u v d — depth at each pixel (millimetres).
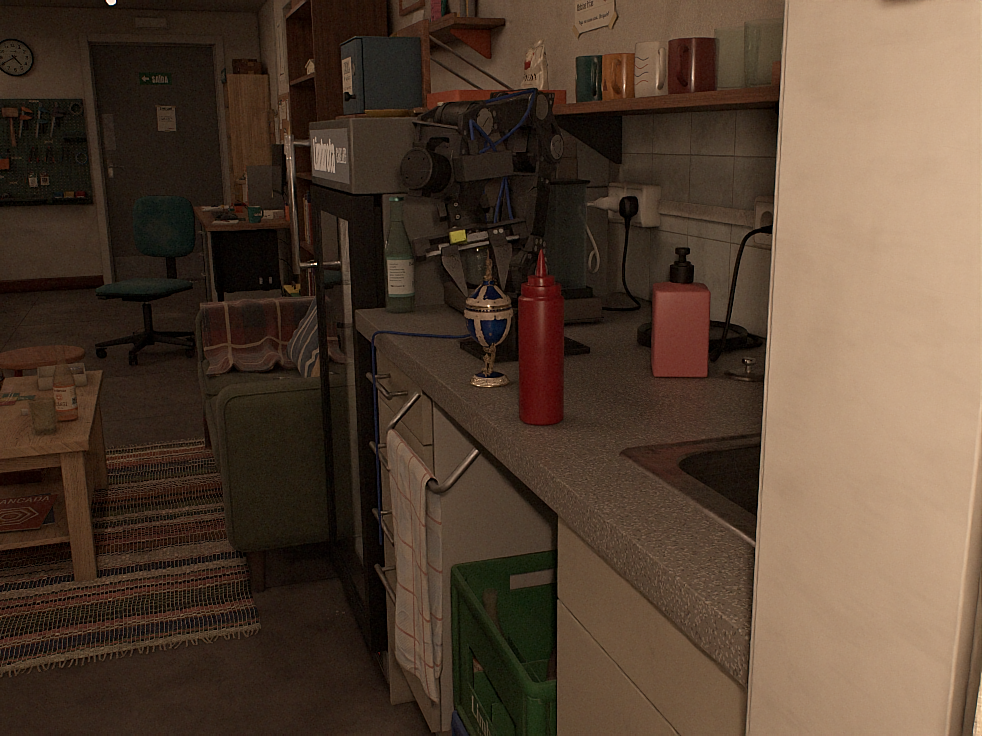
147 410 4613
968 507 414
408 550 1397
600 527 908
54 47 7969
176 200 5796
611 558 890
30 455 2686
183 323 6783
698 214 1811
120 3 7775
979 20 387
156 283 5683
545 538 1825
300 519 2684
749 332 1699
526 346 1164
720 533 858
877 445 465
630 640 962
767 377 556
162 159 8513
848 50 460
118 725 2133
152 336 5761
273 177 6702
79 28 7997
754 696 587
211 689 2268
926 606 443
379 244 2013
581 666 1090
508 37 2716
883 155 444
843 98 467
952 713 436
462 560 1779
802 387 516
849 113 463
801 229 506
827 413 498
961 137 401
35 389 3288
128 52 8248
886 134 441
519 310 1167
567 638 1124
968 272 403
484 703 1604
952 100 404
